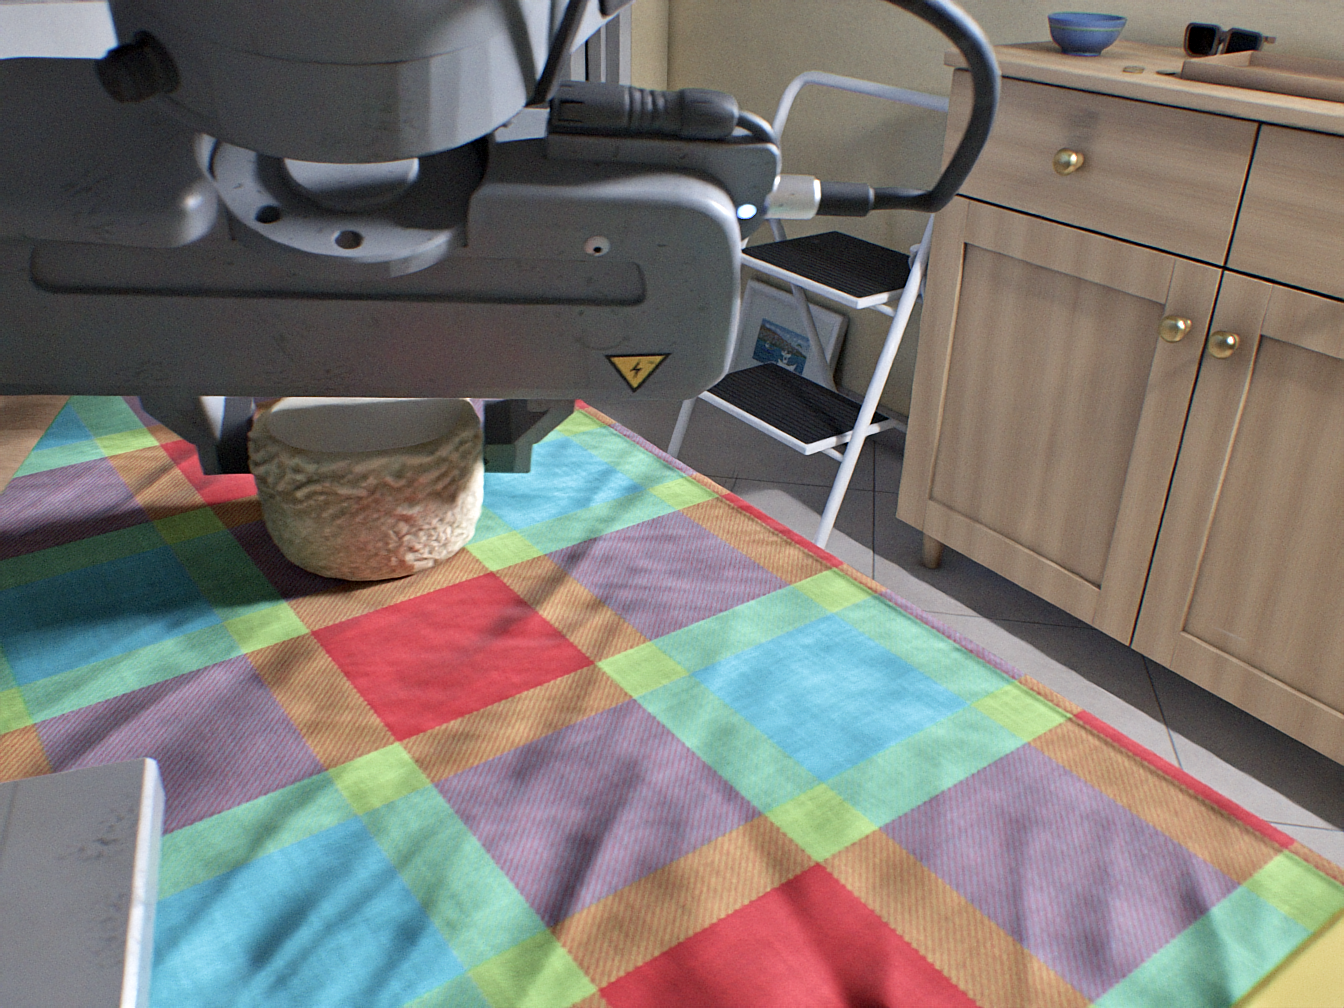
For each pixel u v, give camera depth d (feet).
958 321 5.709
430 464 1.075
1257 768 5.096
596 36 8.608
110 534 1.185
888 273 6.254
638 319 1.007
